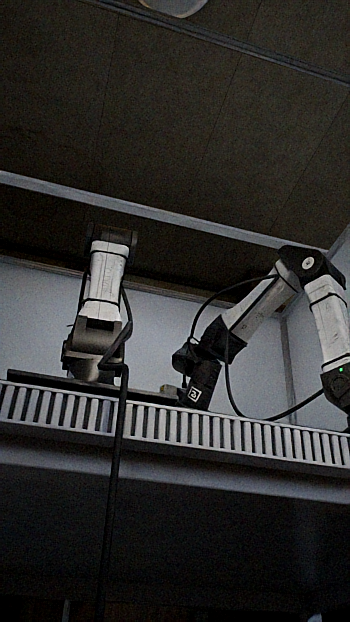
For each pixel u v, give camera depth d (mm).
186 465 583
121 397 525
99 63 2034
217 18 1892
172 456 584
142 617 2029
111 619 1995
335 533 904
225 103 2162
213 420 582
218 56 2004
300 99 2142
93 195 1599
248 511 806
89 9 1874
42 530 922
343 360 846
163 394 610
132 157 2388
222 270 3011
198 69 2047
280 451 584
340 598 1276
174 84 2099
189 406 1080
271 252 2882
